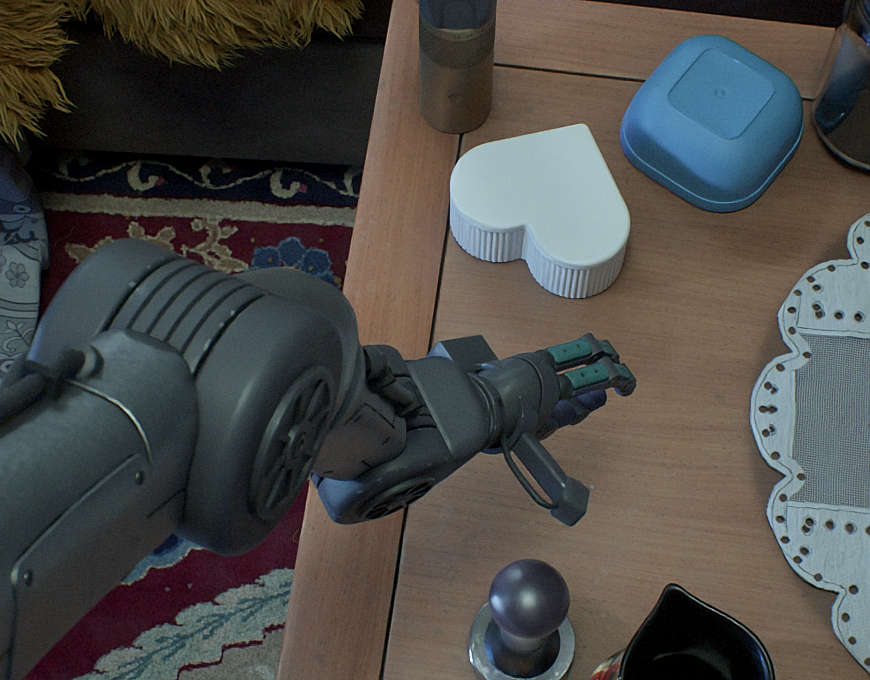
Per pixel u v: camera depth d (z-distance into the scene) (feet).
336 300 2.163
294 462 1.945
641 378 3.524
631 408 3.497
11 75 4.440
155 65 5.074
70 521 1.627
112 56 5.048
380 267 3.623
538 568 3.028
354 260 3.630
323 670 3.276
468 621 3.317
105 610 5.040
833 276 3.606
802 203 3.690
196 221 5.563
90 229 5.550
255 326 1.861
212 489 1.828
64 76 5.153
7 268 5.239
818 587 3.332
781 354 3.546
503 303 3.592
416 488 2.645
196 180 5.624
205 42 4.544
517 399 2.832
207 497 1.833
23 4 4.382
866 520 3.391
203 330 1.852
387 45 3.848
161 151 5.481
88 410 1.725
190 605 5.046
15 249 5.260
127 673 4.965
